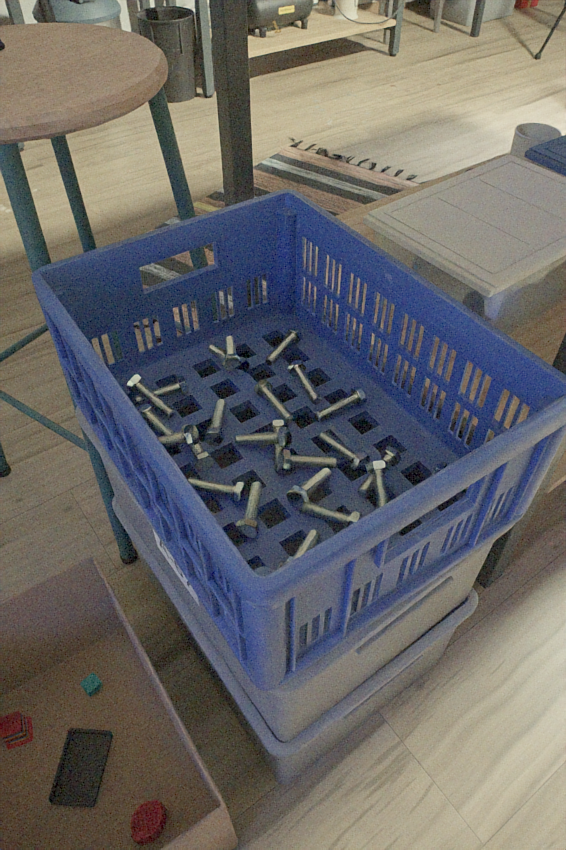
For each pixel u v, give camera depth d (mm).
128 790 737
